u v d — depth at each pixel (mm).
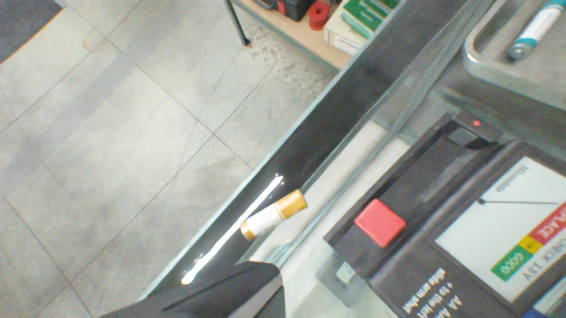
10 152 1454
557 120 400
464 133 154
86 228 1269
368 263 153
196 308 75
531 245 130
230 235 196
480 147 155
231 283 106
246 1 1017
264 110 1244
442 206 142
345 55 883
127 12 1551
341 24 844
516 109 423
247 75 1309
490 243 133
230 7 1175
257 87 1281
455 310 129
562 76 169
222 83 1326
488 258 131
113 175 1314
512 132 415
